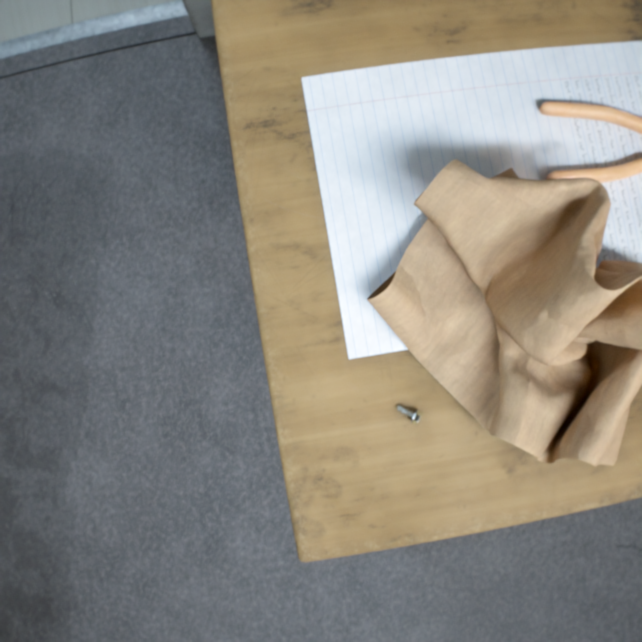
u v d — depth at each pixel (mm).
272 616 1320
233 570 1324
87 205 1346
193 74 1355
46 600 1321
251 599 1322
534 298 375
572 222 383
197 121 1351
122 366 1336
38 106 1353
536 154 440
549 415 400
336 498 434
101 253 1343
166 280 1341
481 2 444
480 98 441
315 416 436
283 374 436
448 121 441
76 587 1322
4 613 1320
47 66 1365
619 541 1324
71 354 1337
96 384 1335
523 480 434
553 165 440
